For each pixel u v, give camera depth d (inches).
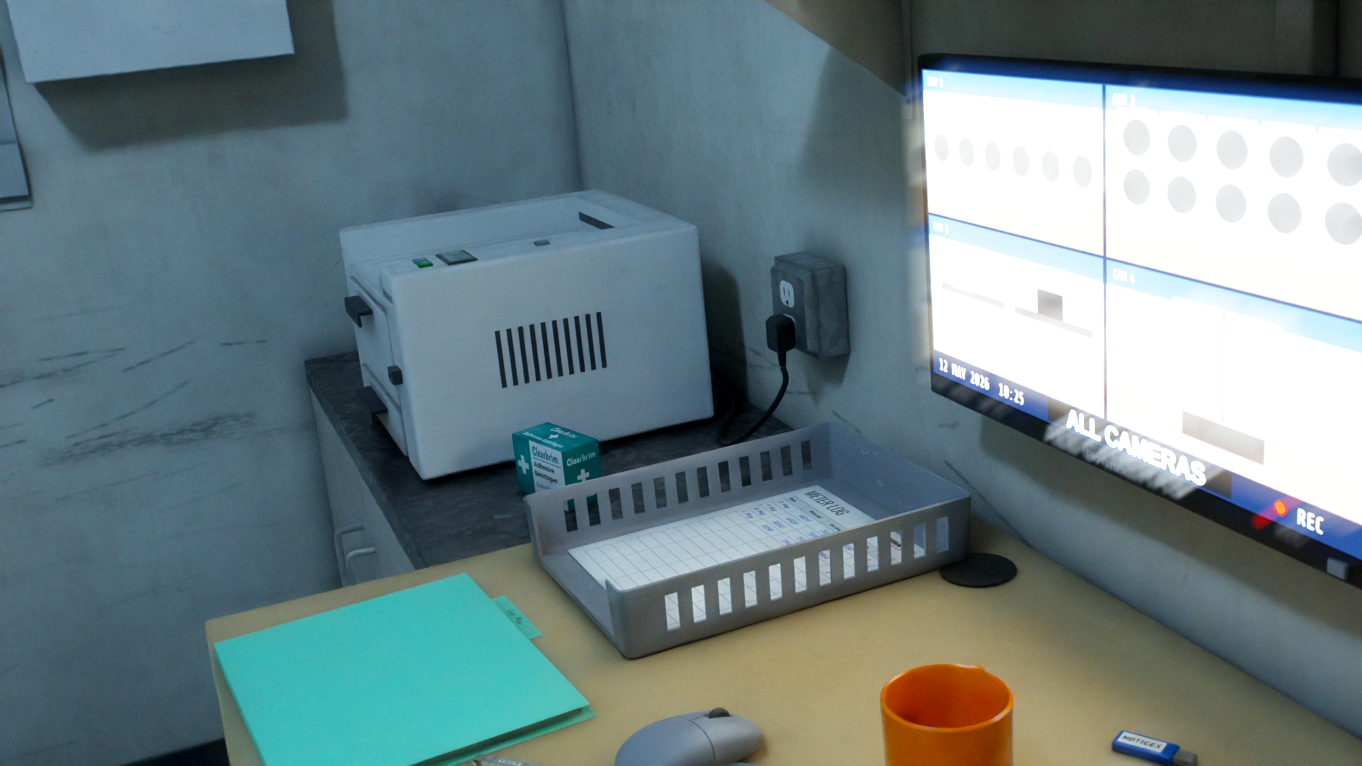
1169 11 39.79
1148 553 45.33
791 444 57.89
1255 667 41.65
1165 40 40.16
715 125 71.35
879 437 61.17
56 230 82.54
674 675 44.51
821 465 58.67
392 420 69.48
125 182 83.36
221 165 85.20
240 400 88.90
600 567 52.18
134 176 83.48
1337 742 37.84
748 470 63.90
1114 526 46.74
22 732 88.53
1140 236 38.18
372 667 45.81
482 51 89.59
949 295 47.87
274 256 87.63
